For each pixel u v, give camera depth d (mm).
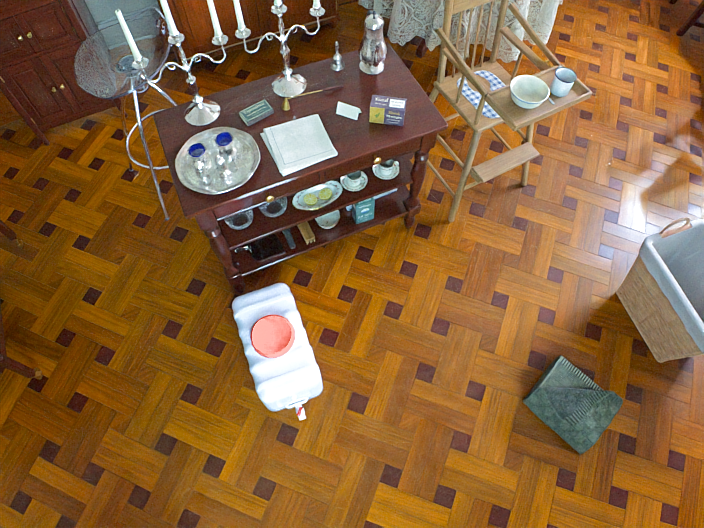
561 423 1933
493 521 1853
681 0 3423
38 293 2278
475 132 2048
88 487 1888
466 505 1880
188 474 1923
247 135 1711
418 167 2009
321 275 2338
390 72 1901
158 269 2344
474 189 2576
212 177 1640
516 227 2471
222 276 2330
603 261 2386
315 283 2318
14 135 2741
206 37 2772
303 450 1974
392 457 1964
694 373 2123
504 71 2199
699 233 2034
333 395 2078
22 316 2222
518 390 2092
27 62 2252
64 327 2201
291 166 1671
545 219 2495
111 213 2490
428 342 2190
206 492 1893
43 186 2569
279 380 1854
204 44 2817
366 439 1996
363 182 2048
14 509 1836
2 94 2535
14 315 2224
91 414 2023
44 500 1858
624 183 2609
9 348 2149
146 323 2217
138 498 1875
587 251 2411
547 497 1892
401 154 1860
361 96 1839
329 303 2272
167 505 1866
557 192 2574
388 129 1764
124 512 1849
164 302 2266
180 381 2097
